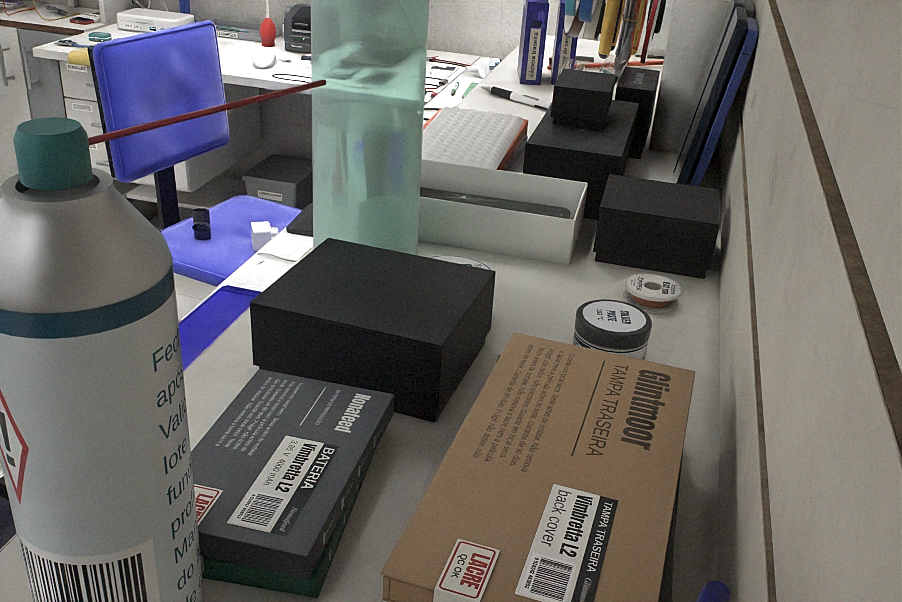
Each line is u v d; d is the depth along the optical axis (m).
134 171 2.149
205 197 3.132
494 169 0.728
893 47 0.238
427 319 0.471
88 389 0.251
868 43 0.272
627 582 0.311
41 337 0.241
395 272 0.519
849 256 0.256
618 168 0.714
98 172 0.259
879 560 0.172
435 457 0.449
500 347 0.549
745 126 0.669
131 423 0.264
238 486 0.381
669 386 0.425
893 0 0.248
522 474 0.360
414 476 0.435
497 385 0.416
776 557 0.269
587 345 0.526
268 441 0.410
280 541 0.354
